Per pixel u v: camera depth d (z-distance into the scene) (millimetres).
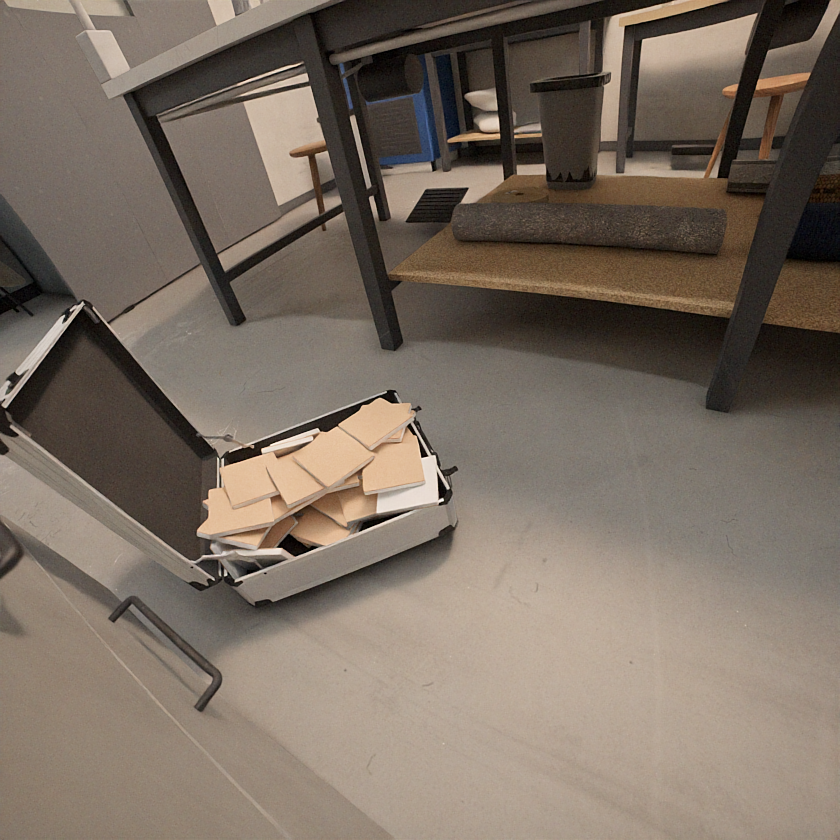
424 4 630
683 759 444
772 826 397
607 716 494
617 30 2342
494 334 1220
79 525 928
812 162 521
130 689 271
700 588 592
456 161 3230
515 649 587
